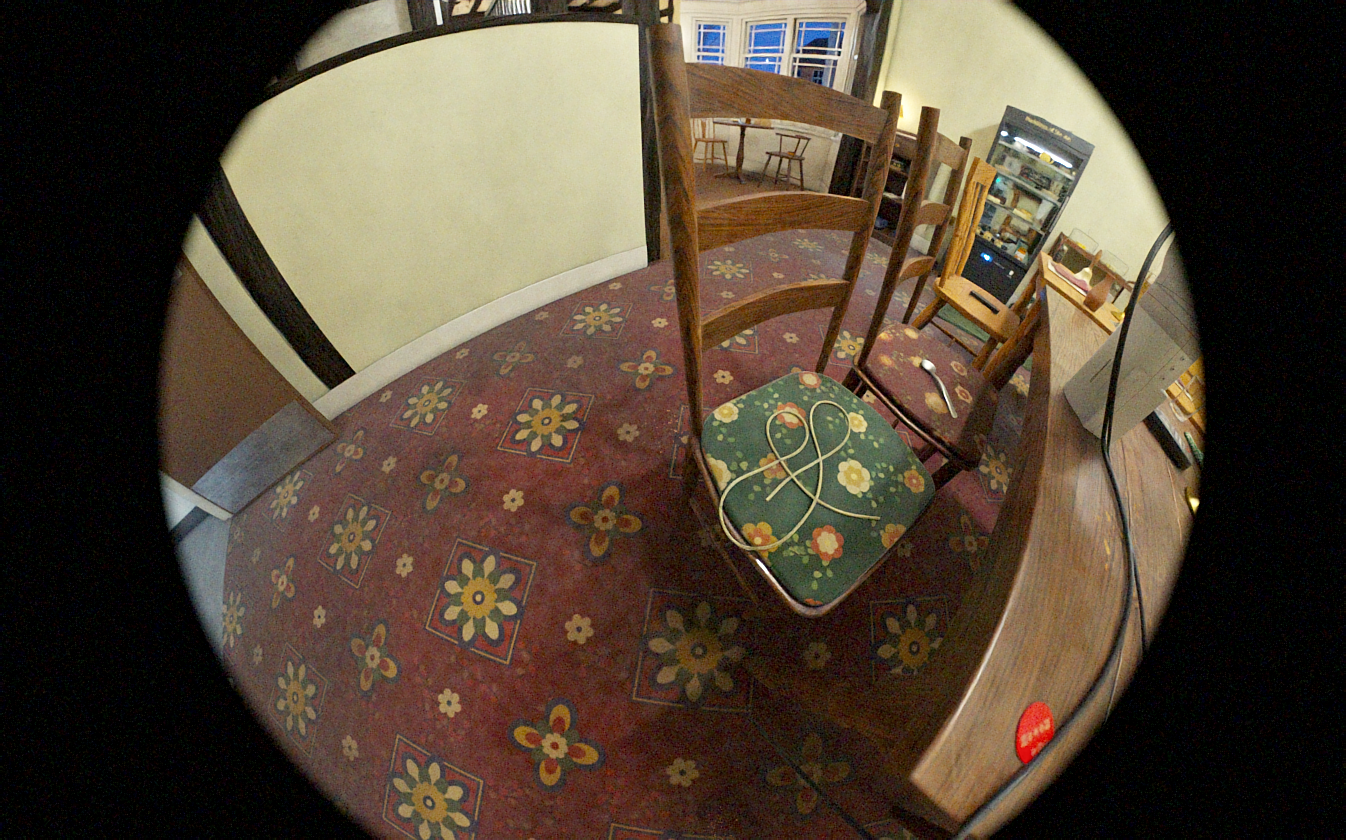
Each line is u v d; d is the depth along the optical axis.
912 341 0.730
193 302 0.311
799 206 0.356
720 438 0.532
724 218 0.311
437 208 0.933
